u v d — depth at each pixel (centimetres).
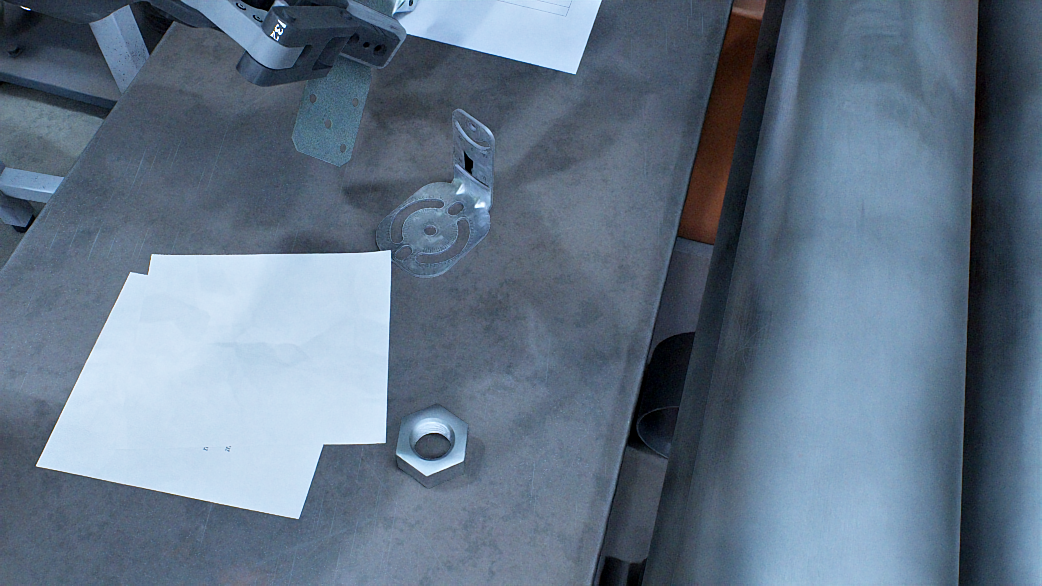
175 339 44.3
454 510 40.7
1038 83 57.2
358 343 44.7
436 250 47.6
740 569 30.9
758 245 39.5
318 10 33.0
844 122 40.3
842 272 36.0
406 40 55.5
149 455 41.3
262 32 30.0
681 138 52.5
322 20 32.4
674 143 52.3
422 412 41.3
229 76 53.4
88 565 38.8
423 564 39.5
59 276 46.0
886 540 30.3
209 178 49.5
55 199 48.4
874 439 32.1
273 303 45.6
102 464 41.0
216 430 42.0
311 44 31.9
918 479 31.8
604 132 52.5
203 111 51.9
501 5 57.4
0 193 143.4
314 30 31.2
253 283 46.2
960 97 42.2
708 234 131.5
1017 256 51.2
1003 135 56.6
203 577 38.8
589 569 39.7
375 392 43.4
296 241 47.7
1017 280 50.3
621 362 44.9
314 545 39.7
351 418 42.7
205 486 40.7
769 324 36.2
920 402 33.3
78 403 42.5
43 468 40.9
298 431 42.2
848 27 43.7
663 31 56.9
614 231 48.9
